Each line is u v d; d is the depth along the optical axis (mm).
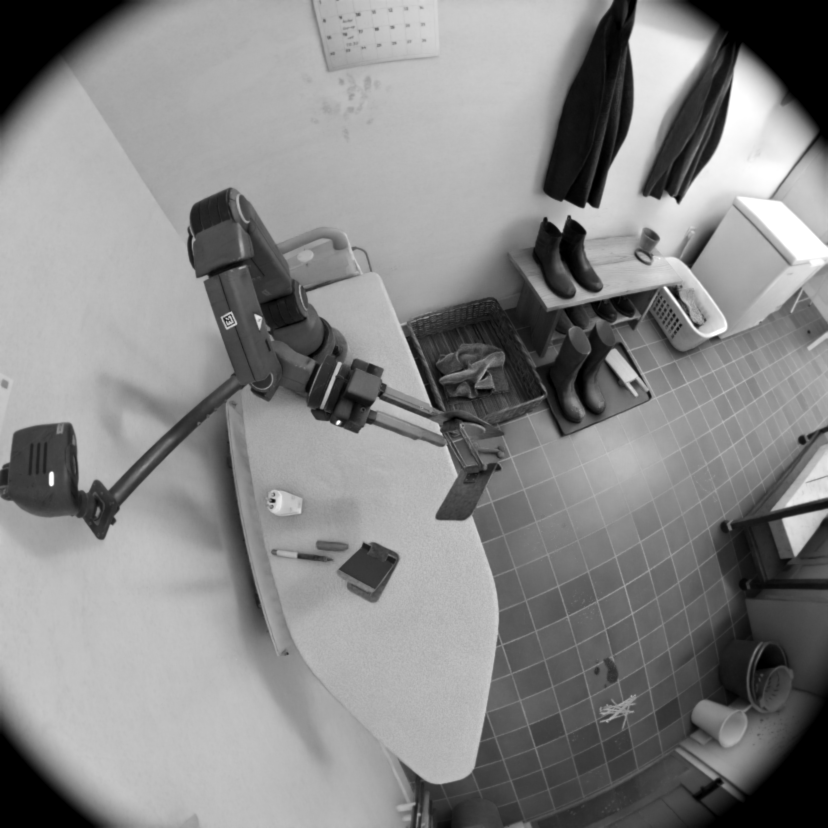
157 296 689
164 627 413
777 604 843
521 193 1099
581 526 1364
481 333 1737
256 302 350
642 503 1360
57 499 190
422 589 550
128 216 555
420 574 560
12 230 234
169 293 754
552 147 901
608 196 1150
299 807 407
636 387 1564
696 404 1497
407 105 698
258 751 434
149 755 232
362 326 748
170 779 233
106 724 208
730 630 1027
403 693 480
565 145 837
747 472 1314
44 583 228
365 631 529
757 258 1069
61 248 343
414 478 621
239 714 460
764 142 765
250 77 492
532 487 1450
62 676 192
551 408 1547
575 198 1028
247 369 350
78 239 386
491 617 521
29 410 274
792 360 1517
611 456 1458
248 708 497
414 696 477
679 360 1601
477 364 1539
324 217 1009
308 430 671
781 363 1519
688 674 995
